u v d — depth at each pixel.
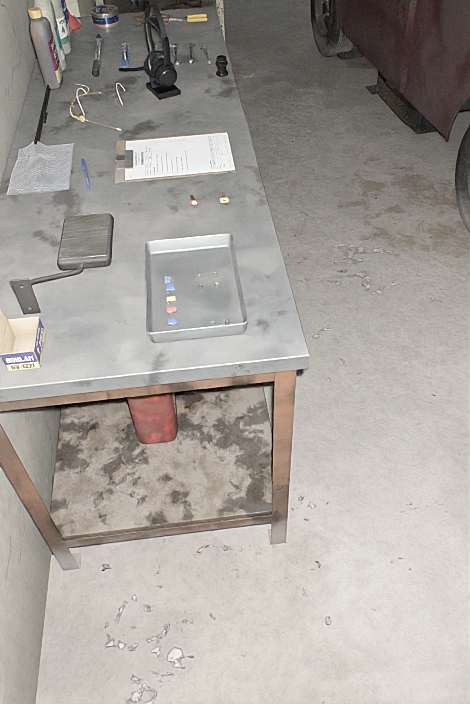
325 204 2.983
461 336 2.333
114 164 1.662
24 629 1.491
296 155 3.317
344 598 1.668
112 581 1.725
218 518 1.634
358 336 2.354
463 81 2.507
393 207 2.943
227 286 1.288
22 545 1.539
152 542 1.801
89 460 1.771
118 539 1.649
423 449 1.989
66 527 1.628
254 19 4.764
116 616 1.658
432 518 1.821
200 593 1.692
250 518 1.647
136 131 1.788
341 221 2.880
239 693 1.519
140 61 2.141
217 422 1.848
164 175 1.606
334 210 2.945
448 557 1.737
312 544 1.778
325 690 1.516
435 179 3.099
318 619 1.633
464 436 2.018
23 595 1.508
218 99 1.913
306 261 2.683
